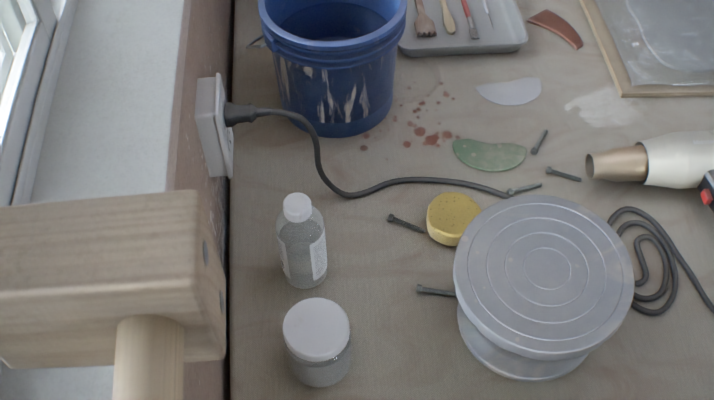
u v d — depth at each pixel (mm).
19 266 231
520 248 799
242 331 869
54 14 716
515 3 1165
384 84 994
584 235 807
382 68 961
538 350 729
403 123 1054
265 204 976
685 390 808
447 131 1043
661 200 969
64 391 519
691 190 978
